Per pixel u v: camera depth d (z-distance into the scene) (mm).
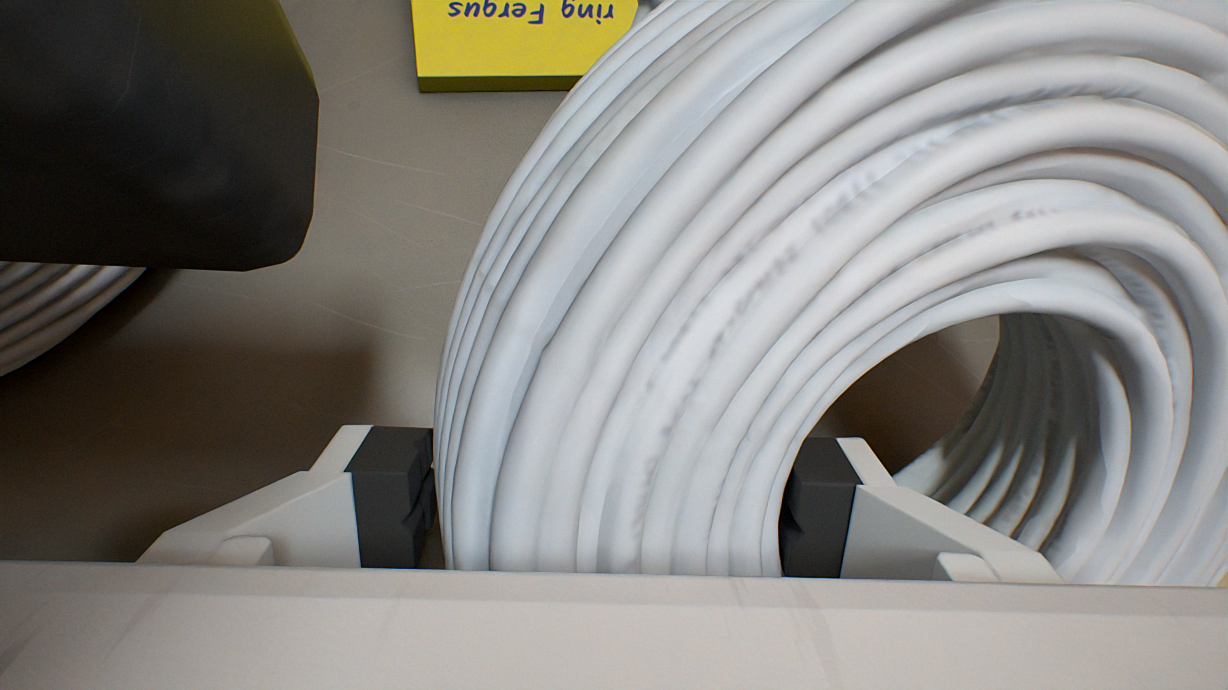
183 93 53
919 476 174
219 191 66
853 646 62
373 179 219
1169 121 93
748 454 99
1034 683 59
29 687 56
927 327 103
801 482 105
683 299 86
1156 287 111
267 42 72
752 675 59
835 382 103
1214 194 101
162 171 56
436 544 196
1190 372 120
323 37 228
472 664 59
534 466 86
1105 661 62
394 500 105
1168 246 102
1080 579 132
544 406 83
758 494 102
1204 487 127
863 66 80
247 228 77
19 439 183
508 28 231
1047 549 135
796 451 106
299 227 90
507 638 62
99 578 68
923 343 241
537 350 87
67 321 177
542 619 64
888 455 228
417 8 227
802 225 87
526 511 89
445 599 66
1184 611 68
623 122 87
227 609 64
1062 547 133
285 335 202
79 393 189
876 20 74
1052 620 66
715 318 87
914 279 94
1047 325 129
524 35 232
